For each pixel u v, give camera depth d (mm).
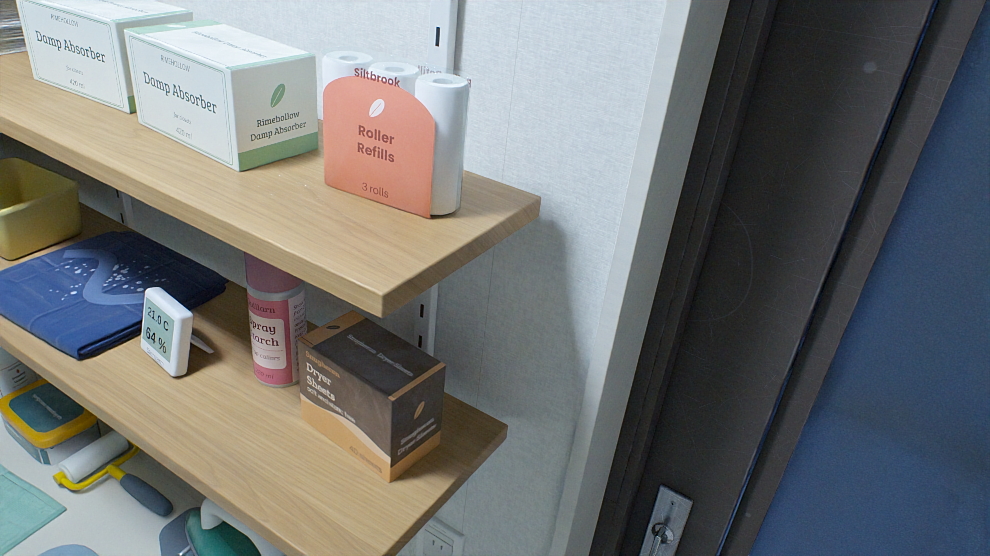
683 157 606
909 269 617
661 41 503
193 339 767
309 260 478
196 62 566
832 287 655
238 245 516
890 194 599
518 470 778
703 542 835
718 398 749
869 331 656
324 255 484
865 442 699
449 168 530
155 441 670
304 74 601
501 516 825
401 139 525
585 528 815
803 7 567
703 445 782
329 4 672
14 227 889
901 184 591
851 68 565
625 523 864
